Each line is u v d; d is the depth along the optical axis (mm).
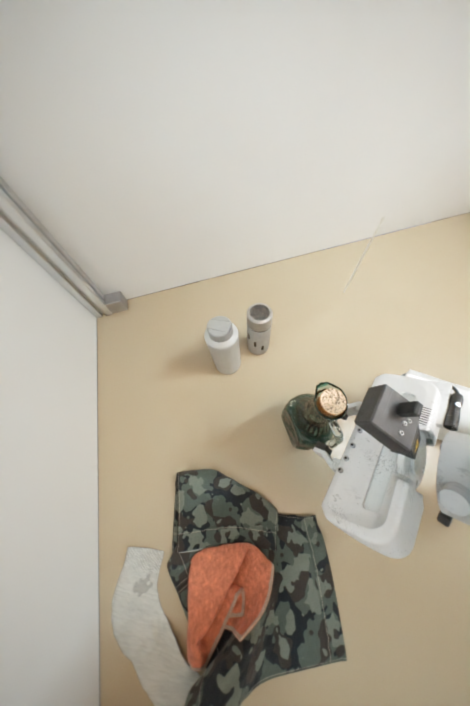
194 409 437
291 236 582
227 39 284
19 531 239
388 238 683
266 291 584
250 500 349
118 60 270
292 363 482
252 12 273
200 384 462
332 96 367
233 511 346
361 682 272
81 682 254
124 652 285
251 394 450
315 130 400
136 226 435
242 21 276
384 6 304
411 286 586
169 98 310
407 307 552
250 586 304
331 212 560
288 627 294
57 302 418
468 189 652
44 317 373
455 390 247
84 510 333
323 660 280
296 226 560
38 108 280
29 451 277
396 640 288
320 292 580
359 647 286
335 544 335
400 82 382
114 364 486
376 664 279
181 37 271
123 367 483
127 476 382
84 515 330
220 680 244
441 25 339
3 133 288
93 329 517
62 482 310
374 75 363
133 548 330
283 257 635
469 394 336
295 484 374
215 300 571
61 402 353
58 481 304
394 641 288
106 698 269
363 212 594
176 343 510
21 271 354
